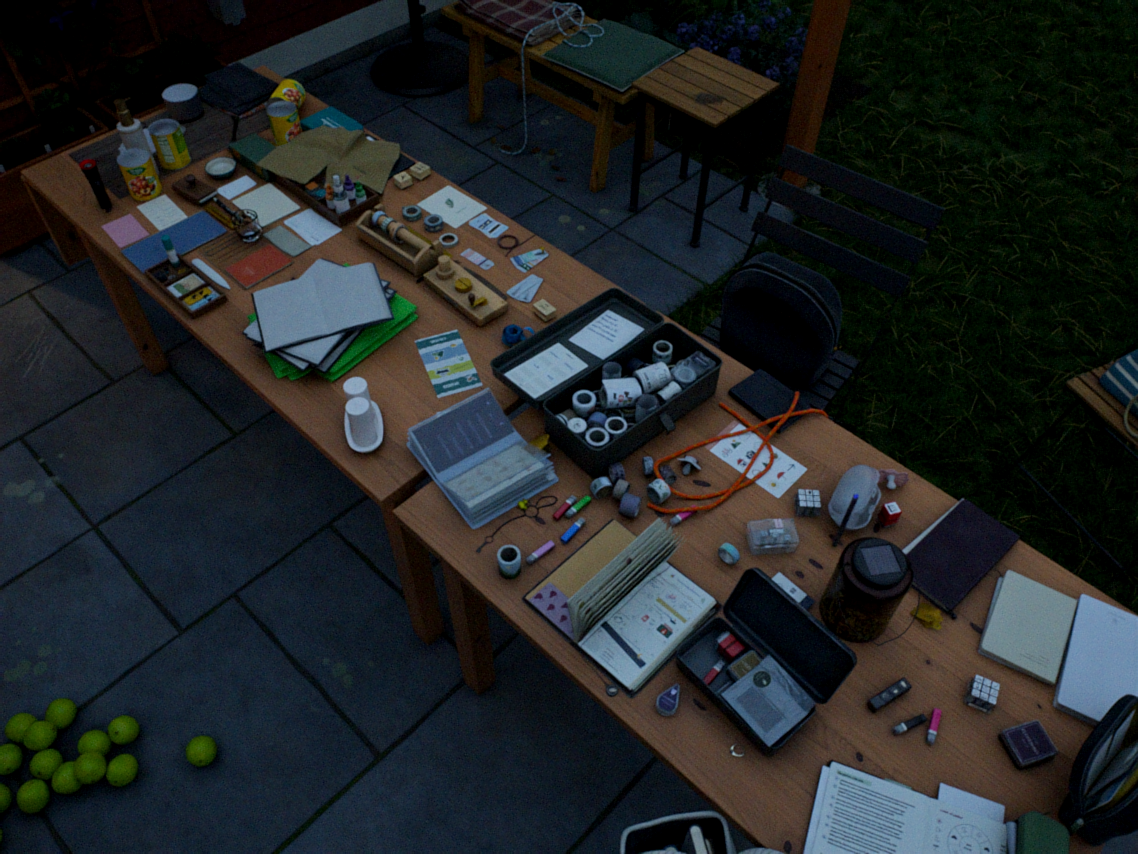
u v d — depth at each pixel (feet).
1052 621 4.902
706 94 9.797
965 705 4.652
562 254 6.924
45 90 10.281
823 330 6.903
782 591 4.583
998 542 5.217
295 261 6.841
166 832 6.497
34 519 8.215
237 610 7.653
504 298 6.580
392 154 7.704
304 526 8.206
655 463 5.520
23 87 10.297
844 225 7.284
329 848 6.447
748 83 9.961
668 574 5.107
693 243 10.777
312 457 8.713
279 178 7.401
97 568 7.898
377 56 13.628
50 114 10.312
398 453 5.671
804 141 10.796
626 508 5.299
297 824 6.549
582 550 5.207
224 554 8.006
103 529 8.157
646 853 4.181
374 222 6.931
